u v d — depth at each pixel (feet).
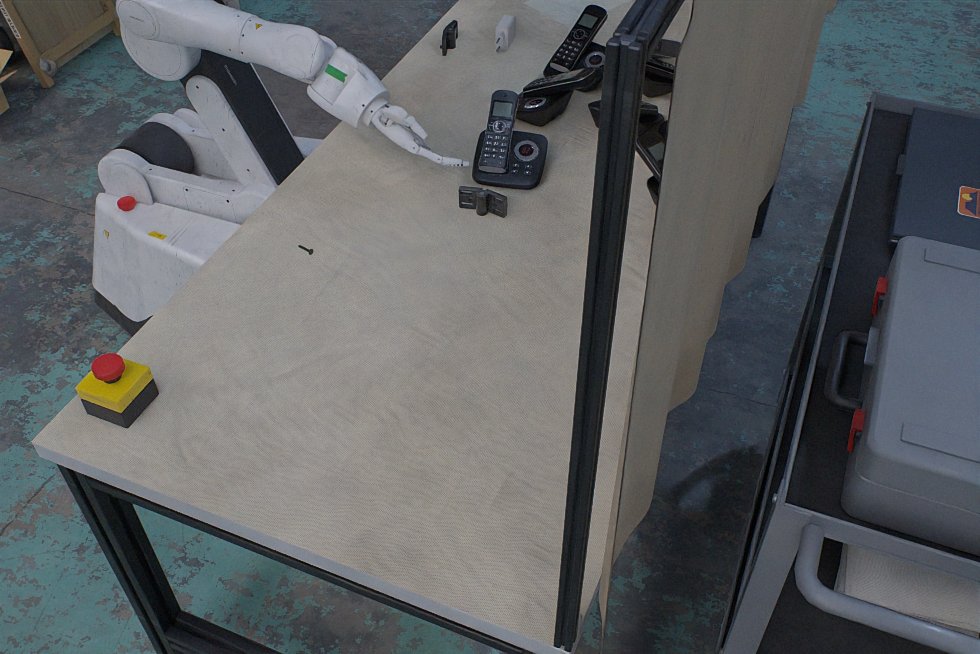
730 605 5.253
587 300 2.202
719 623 5.971
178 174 6.947
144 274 6.976
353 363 4.381
